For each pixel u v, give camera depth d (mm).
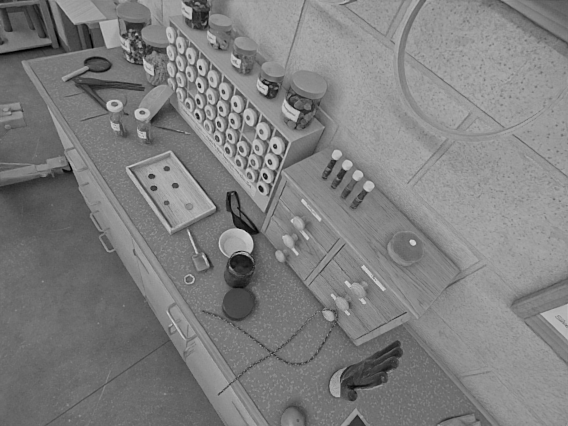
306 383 724
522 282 586
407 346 830
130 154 955
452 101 545
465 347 752
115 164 923
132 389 1382
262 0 762
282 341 763
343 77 687
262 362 727
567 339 554
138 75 1154
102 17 1152
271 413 675
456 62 515
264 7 767
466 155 566
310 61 735
